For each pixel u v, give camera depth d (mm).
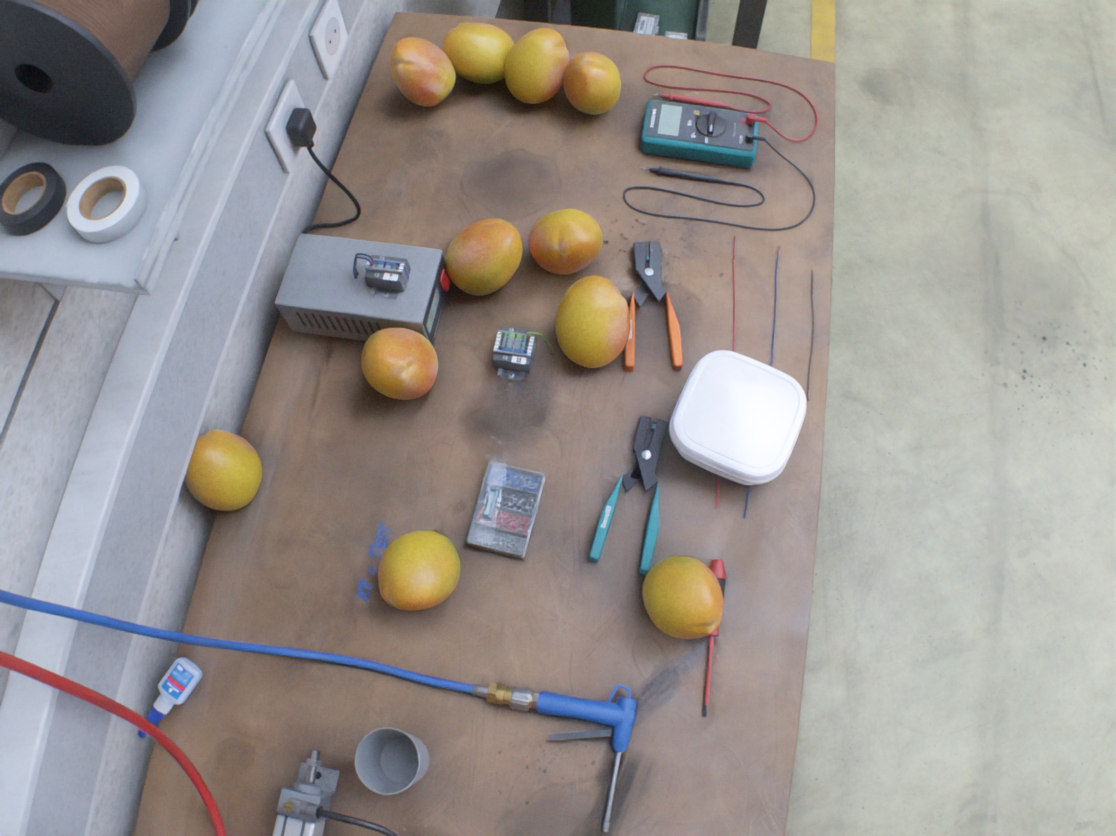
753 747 917
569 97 1211
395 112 1267
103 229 533
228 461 953
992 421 2010
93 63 491
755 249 1158
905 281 2163
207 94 594
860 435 2005
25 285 645
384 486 1042
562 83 1224
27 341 660
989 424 2007
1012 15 2562
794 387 1004
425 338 1043
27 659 682
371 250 1071
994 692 1766
